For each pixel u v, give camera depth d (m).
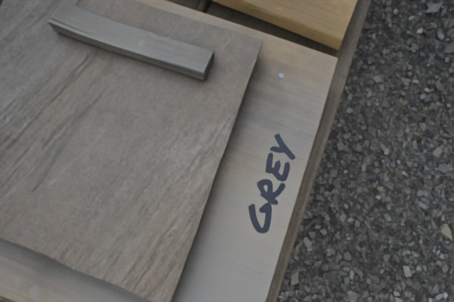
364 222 0.841
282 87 0.371
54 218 0.303
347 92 0.946
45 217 0.303
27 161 0.319
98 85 0.345
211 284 0.309
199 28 0.367
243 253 0.318
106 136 0.328
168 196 0.311
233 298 0.306
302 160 0.347
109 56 0.355
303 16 0.401
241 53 0.358
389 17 1.029
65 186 0.312
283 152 0.348
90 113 0.336
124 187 0.313
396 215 0.846
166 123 0.333
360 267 0.808
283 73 0.377
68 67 0.350
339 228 0.836
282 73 0.377
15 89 0.341
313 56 0.384
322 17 0.401
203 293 0.307
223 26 0.395
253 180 0.340
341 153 0.892
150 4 0.403
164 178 0.316
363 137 0.907
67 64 0.351
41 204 0.307
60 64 0.351
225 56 0.357
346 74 0.431
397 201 0.856
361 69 0.974
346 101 0.942
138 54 0.343
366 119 0.925
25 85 0.343
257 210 0.331
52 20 0.351
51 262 0.313
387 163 0.883
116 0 0.376
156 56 0.340
